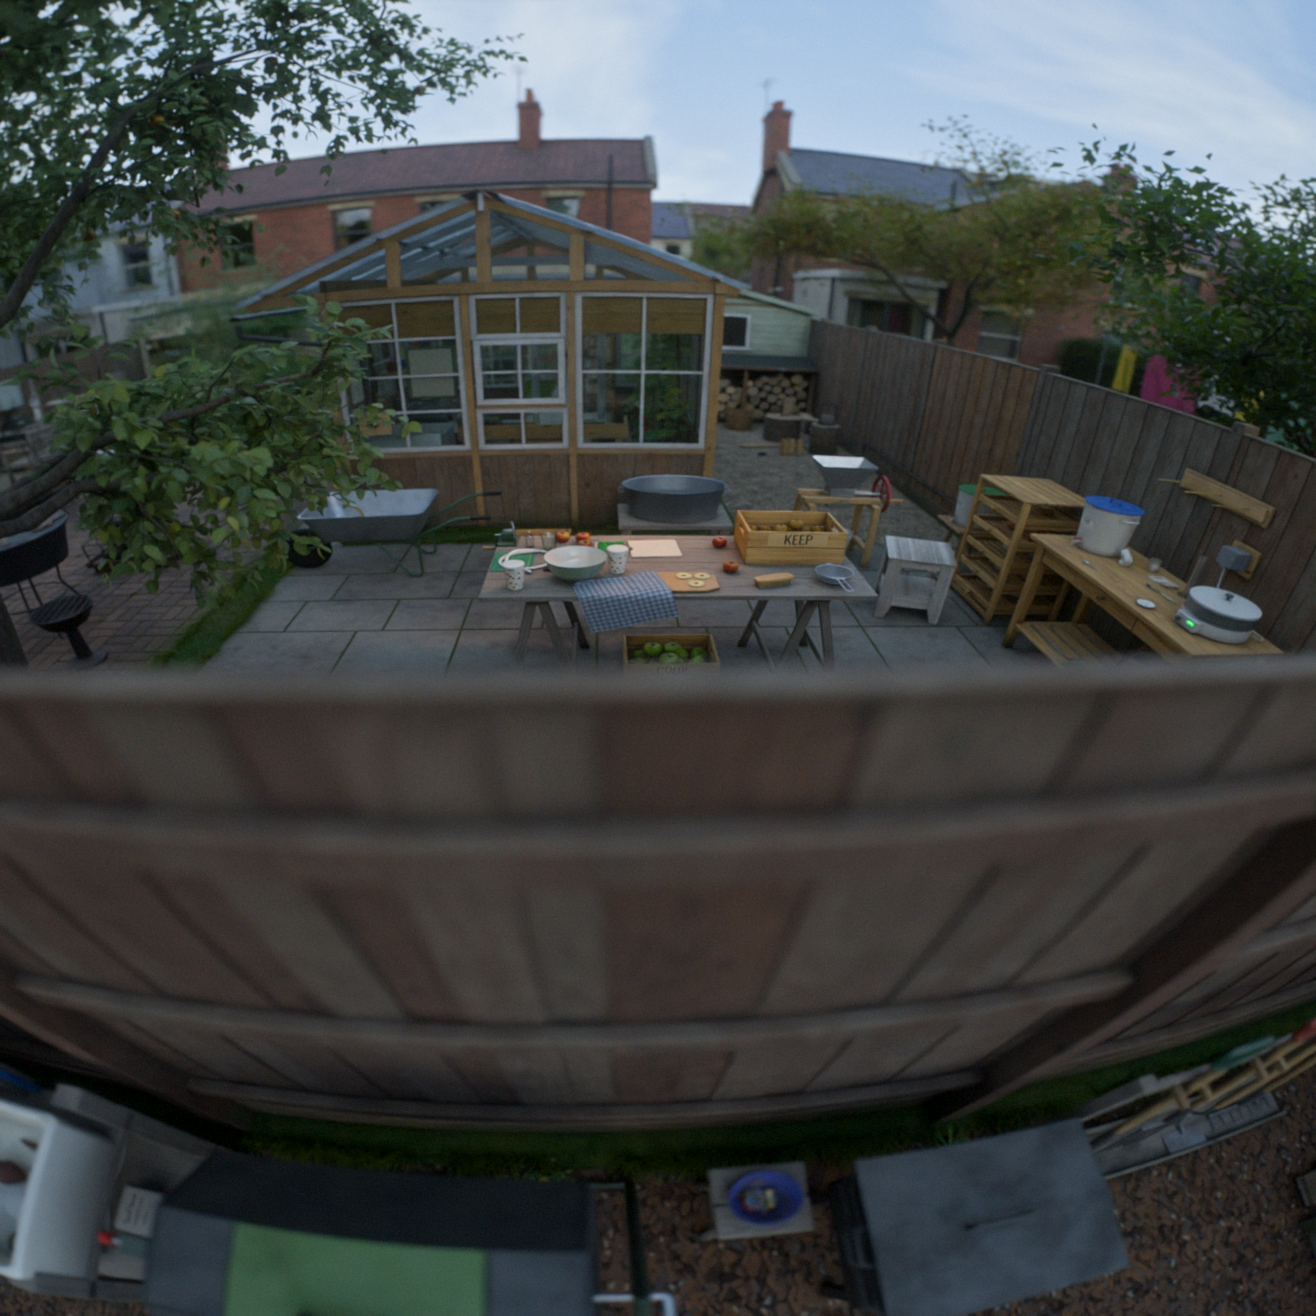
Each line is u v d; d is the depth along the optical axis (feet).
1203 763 2.006
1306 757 2.064
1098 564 10.506
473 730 1.682
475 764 1.762
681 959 2.569
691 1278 3.733
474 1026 2.993
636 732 1.710
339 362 7.555
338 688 1.534
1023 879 2.346
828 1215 4.263
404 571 15.666
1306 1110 4.257
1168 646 8.556
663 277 19.794
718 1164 4.734
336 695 1.532
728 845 1.846
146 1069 3.680
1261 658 1.730
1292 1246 2.729
